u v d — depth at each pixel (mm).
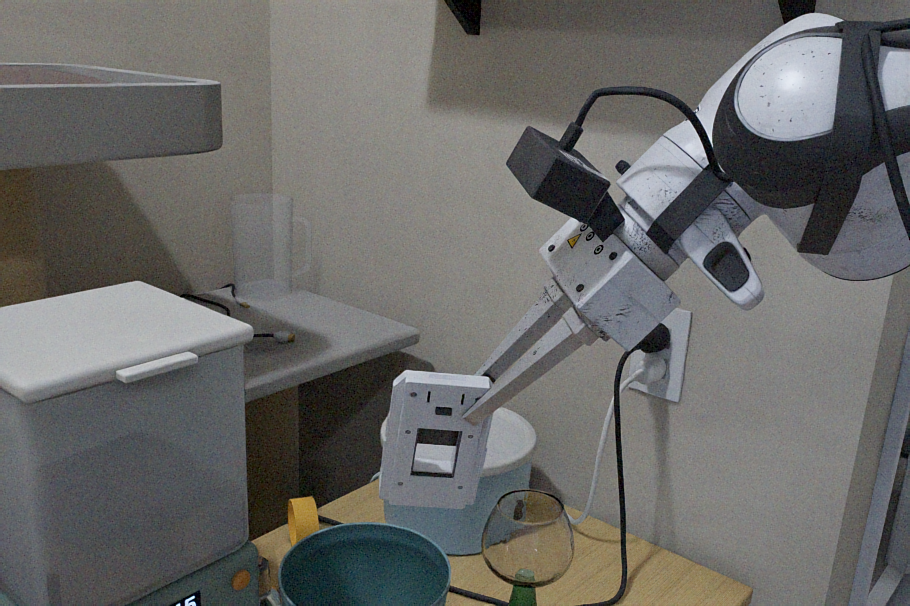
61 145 766
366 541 880
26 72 847
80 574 635
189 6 1257
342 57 1279
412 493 700
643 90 547
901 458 2568
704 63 923
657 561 1025
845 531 953
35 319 687
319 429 1499
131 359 621
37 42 1107
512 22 1072
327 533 864
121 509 649
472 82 1131
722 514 1018
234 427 744
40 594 625
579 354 1107
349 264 1361
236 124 1366
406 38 1190
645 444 1069
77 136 775
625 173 609
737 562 1018
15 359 606
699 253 573
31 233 902
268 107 1405
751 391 964
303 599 845
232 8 1312
